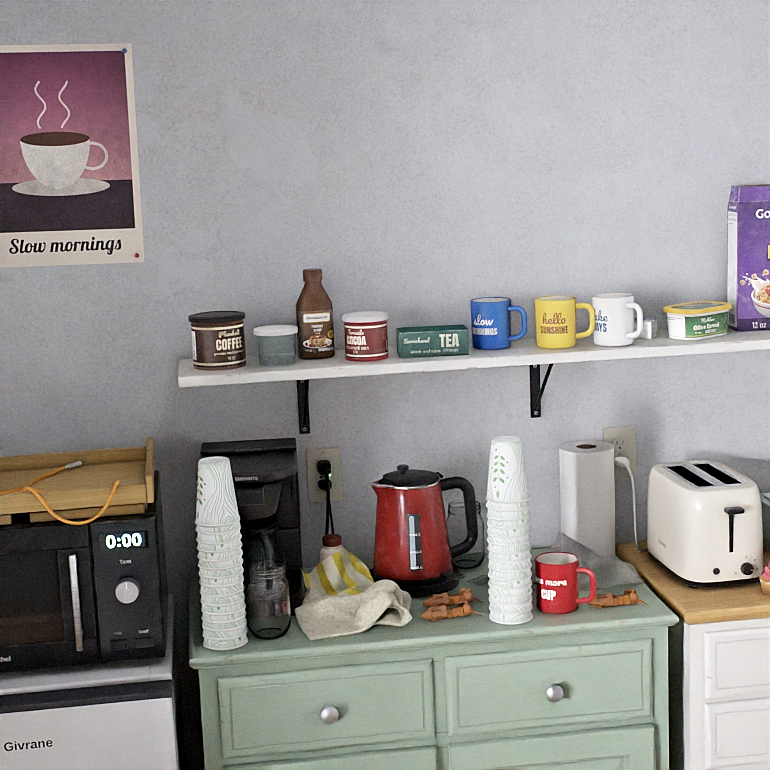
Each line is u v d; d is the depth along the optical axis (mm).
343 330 2848
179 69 2714
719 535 2649
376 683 2488
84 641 2429
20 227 2723
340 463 2895
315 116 2766
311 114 2764
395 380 2881
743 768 2641
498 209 2849
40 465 2667
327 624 2553
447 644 2492
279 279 2812
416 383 2888
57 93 2689
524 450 2946
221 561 2431
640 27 2825
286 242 2801
